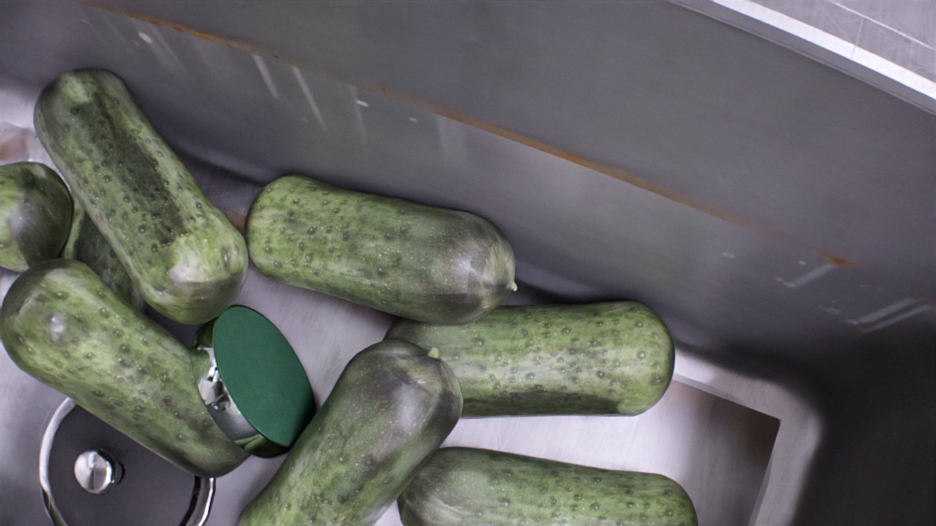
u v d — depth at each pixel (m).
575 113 0.209
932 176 0.161
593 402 0.338
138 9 0.248
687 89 0.174
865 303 0.251
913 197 0.173
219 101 0.315
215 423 0.323
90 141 0.300
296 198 0.346
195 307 0.305
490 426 0.375
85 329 0.279
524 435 0.374
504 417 0.351
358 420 0.289
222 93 0.303
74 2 0.261
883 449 0.298
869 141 0.160
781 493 0.363
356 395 0.291
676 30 0.154
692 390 0.379
